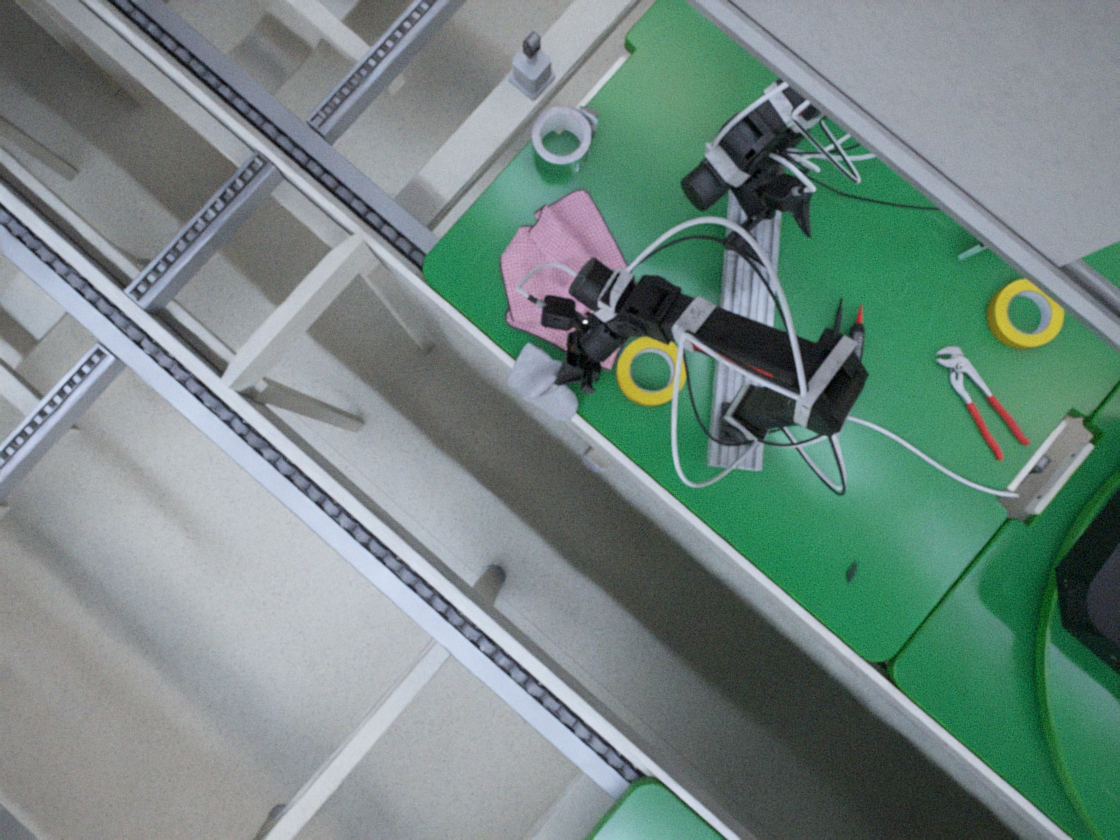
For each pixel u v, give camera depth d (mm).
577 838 1330
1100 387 1263
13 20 2153
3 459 1289
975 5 437
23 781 1978
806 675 2005
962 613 1231
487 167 1455
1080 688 1181
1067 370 1265
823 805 1977
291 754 1985
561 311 998
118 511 2038
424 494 2043
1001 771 1210
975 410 1247
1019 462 1252
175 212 2107
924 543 1241
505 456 2052
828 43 540
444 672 2004
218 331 2079
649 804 1205
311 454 1299
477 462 2051
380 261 1335
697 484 978
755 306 1242
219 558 2028
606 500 2043
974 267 1279
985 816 1975
